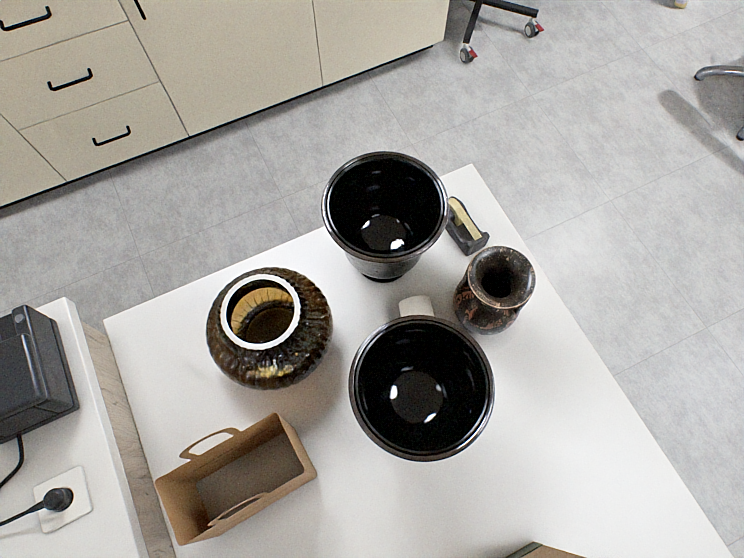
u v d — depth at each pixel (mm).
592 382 1156
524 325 1204
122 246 2100
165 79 1904
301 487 1076
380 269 1089
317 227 2133
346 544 1038
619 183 2211
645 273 2060
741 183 2211
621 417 1129
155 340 1190
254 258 1265
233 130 2309
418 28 2253
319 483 1079
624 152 2268
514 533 1045
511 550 1034
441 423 1050
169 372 1163
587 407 1136
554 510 1061
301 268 1256
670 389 1894
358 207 1182
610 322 1986
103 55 1722
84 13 1584
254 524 1051
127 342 1188
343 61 2220
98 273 2057
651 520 1055
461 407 1017
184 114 2080
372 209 1213
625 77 2419
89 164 2083
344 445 1106
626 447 1106
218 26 1817
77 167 2069
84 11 1579
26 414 890
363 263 1082
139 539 920
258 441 1061
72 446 957
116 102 1895
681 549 1036
